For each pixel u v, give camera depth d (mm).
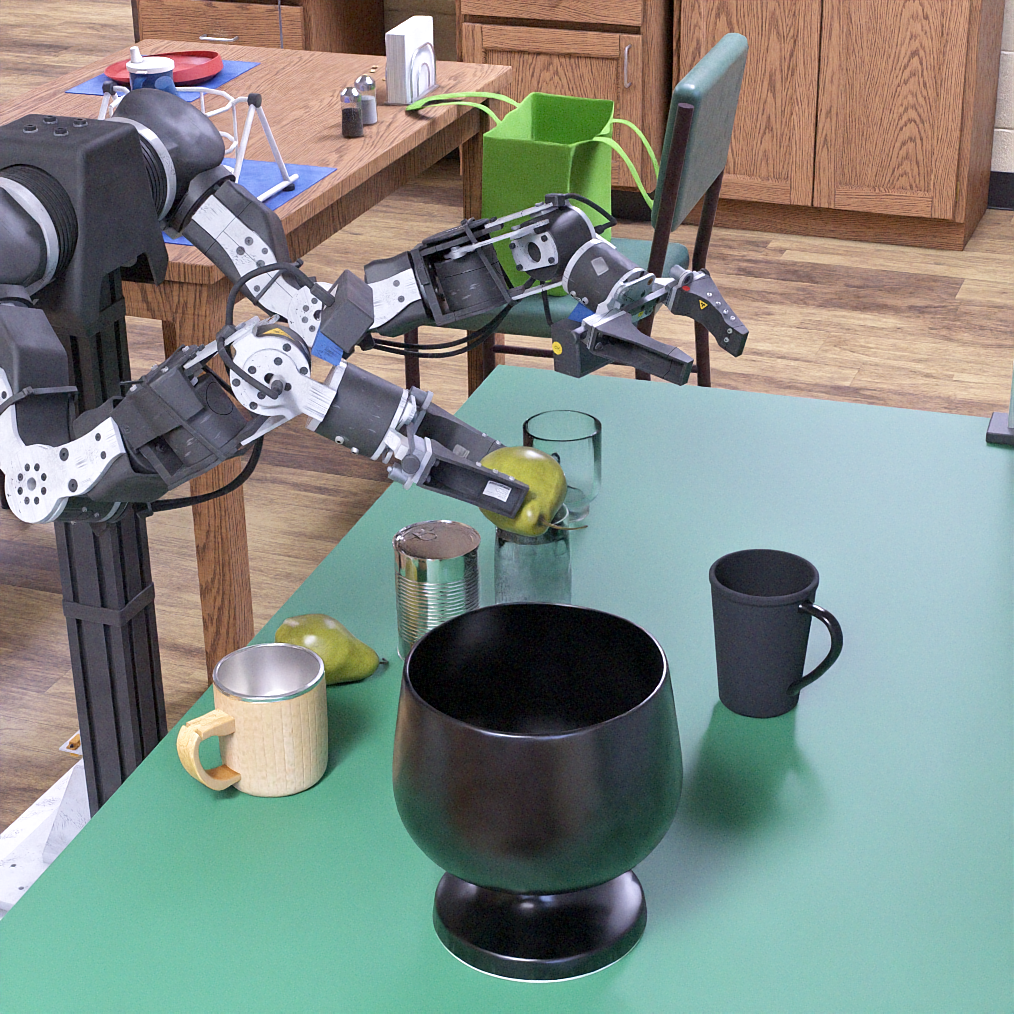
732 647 1702
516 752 1325
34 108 3761
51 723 3265
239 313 4912
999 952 1446
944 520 2057
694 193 3550
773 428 2267
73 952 1463
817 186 5249
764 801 1619
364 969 1441
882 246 5273
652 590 1935
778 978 1425
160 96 1910
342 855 1563
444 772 1352
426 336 4756
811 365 4558
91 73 3988
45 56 7264
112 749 2001
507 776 1331
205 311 3022
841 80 5115
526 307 3613
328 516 3917
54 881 1540
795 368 4544
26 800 3071
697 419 2293
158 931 1483
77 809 2053
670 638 1853
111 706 1978
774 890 1515
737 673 1711
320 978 1433
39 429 1609
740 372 4528
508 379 2407
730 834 1579
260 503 3973
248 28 5568
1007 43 5351
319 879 1536
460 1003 1407
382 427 1476
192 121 1911
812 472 2163
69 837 2073
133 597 1946
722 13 5160
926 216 5180
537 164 3549
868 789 1631
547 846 1346
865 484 2135
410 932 1478
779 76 5175
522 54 5329
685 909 1496
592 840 1351
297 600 1929
